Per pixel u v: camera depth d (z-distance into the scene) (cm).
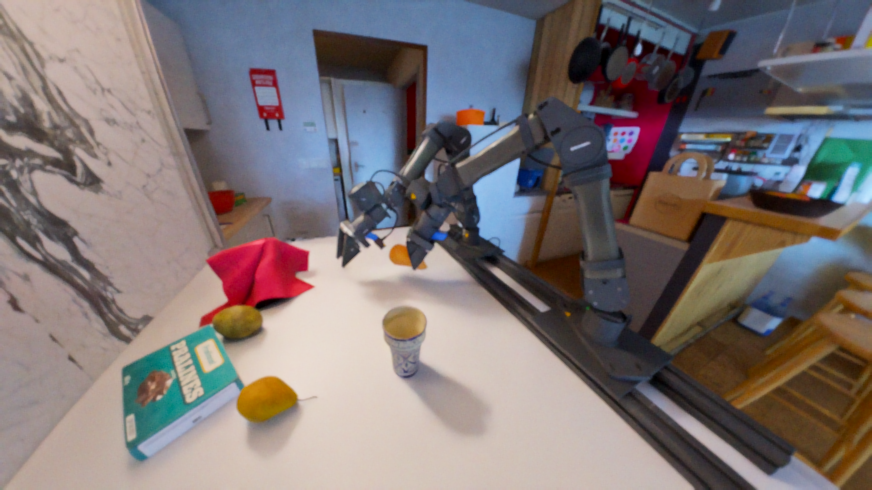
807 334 100.1
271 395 31.5
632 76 180.6
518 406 35.0
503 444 30.4
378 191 60.6
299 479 26.7
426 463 28.5
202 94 138.5
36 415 27.8
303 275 70.2
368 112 286.6
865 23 62.5
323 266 75.4
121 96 49.6
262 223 163.1
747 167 176.9
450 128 57.6
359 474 27.4
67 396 32.1
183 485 25.4
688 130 209.0
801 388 115.6
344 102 294.9
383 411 34.4
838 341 62.9
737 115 176.9
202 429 31.2
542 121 32.9
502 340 47.3
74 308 35.4
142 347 43.8
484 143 162.1
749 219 78.8
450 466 28.2
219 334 44.2
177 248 63.0
